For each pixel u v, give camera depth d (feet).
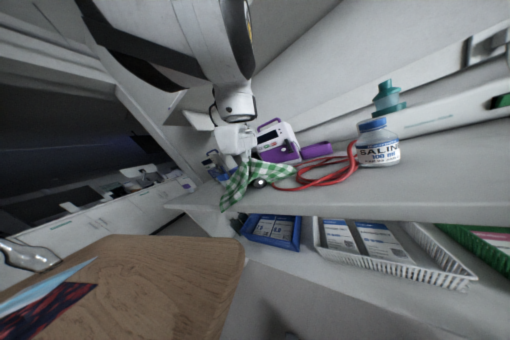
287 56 1.415
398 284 1.088
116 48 0.367
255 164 0.949
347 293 1.149
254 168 0.949
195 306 0.365
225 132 0.621
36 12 2.104
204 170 3.698
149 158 15.224
